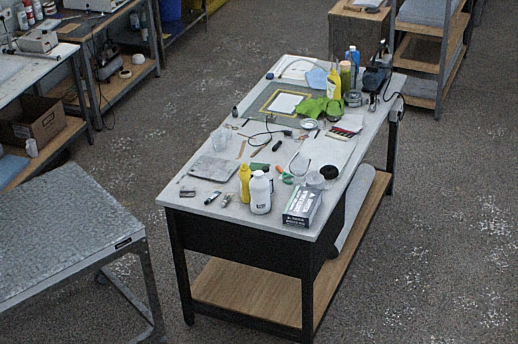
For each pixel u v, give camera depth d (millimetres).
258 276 3912
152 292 3552
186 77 6023
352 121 3768
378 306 3970
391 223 4500
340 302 4002
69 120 5159
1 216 3380
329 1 7199
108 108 5442
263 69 6085
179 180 3424
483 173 4879
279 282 3873
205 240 3472
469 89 5763
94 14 5169
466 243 4341
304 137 3666
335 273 3913
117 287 3977
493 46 6373
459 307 3945
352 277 4147
